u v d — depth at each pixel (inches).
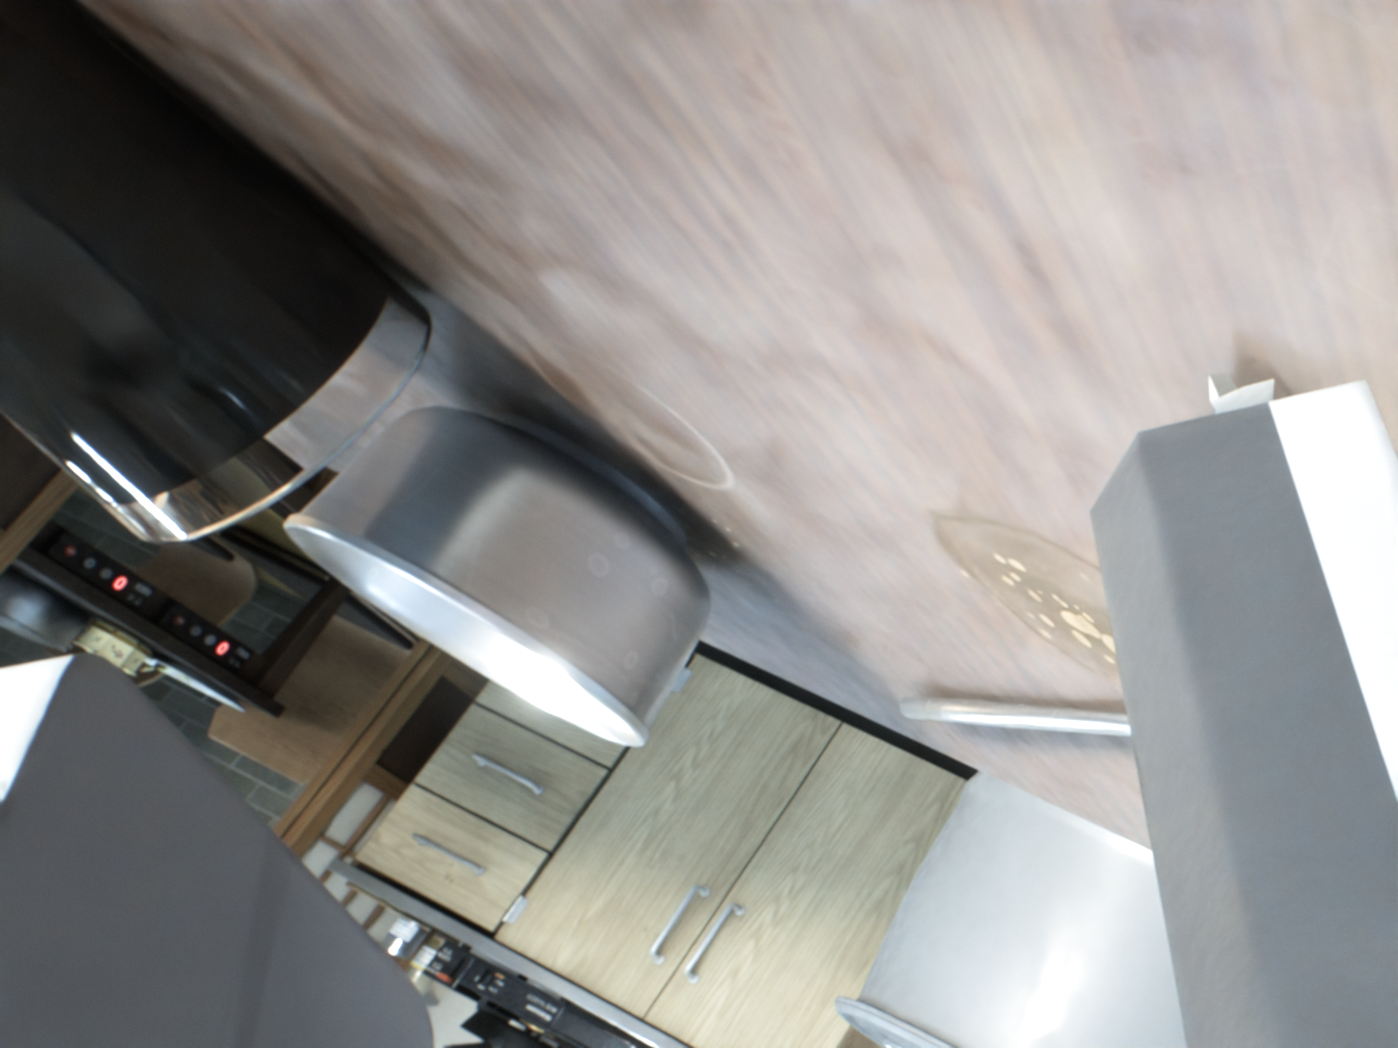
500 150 14.52
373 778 165.46
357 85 14.85
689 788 158.36
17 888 1.97
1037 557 16.46
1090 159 10.26
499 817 160.49
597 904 155.48
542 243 15.84
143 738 2.25
